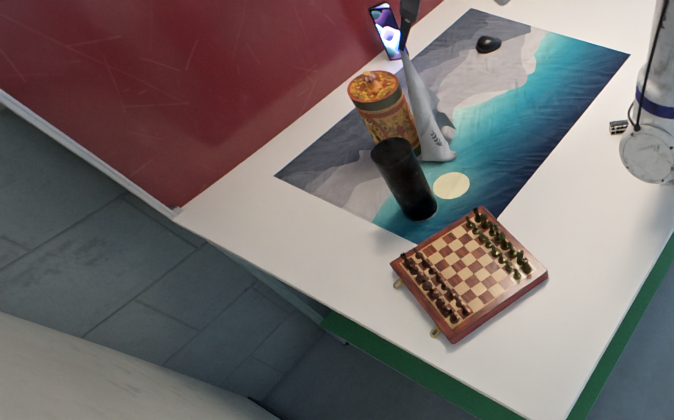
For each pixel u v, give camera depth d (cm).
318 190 122.8
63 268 116.1
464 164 125.5
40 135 104.2
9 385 70.7
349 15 139.0
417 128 118.3
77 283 119.4
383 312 103.0
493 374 94.5
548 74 144.0
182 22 107.3
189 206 121.5
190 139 116.9
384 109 111.8
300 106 137.0
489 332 99.4
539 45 152.0
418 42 155.7
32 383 75.9
